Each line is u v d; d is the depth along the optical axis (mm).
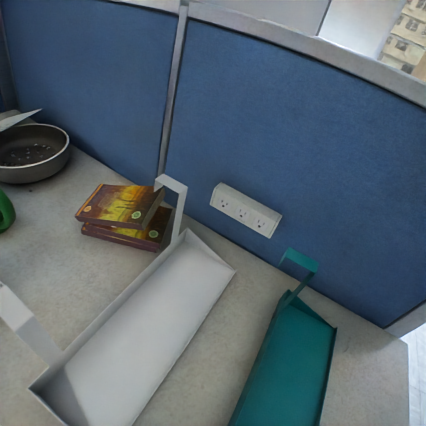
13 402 291
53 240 505
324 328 498
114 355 377
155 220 567
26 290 413
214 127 521
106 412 315
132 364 374
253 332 464
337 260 531
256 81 429
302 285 405
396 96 334
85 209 519
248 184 551
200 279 526
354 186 435
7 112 836
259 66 412
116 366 365
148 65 518
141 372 368
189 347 418
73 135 792
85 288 449
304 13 485
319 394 396
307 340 471
